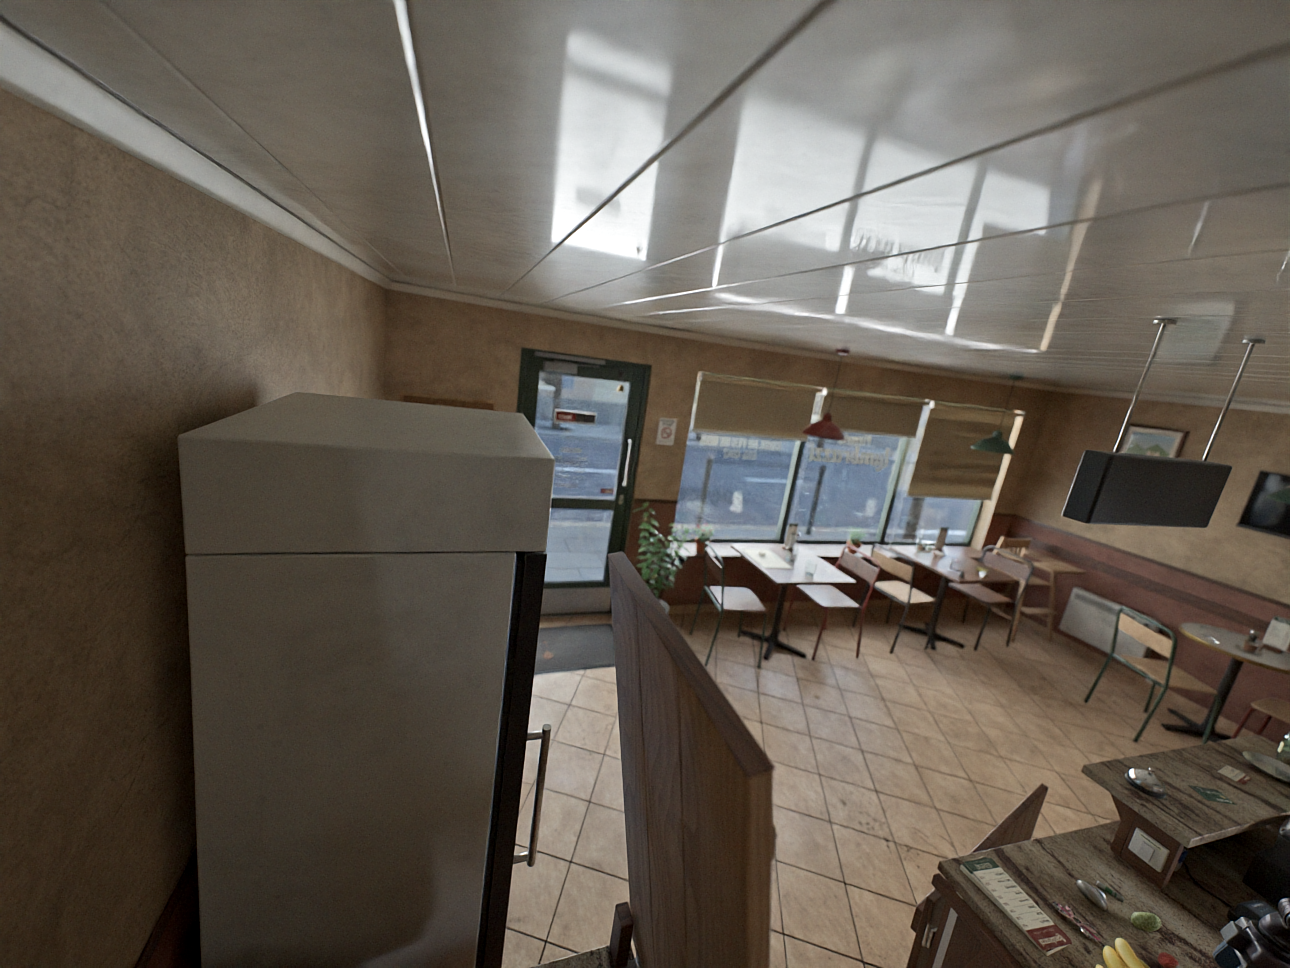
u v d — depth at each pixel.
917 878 2.417
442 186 0.836
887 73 0.377
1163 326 1.166
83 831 0.744
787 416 4.336
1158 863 1.483
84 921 0.761
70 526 0.675
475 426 1.221
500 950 1.272
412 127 0.609
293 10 0.411
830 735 3.250
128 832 0.854
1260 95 0.355
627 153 0.582
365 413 1.187
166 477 0.883
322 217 1.308
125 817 0.842
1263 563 3.878
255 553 0.886
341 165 0.813
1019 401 5.088
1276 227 0.575
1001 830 1.747
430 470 0.930
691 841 0.641
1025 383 5.011
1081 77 0.358
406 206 1.026
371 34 0.426
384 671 1.001
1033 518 5.301
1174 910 1.431
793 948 2.051
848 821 2.654
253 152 0.825
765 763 0.468
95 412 0.708
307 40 0.452
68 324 0.654
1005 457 5.294
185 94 0.627
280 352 1.385
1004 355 2.488
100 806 0.777
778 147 0.516
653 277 1.443
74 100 0.618
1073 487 1.254
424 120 0.588
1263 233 0.596
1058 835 1.614
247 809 0.988
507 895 1.237
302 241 1.480
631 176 0.663
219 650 0.901
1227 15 0.290
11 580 0.593
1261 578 3.883
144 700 0.867
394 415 1.214
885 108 0.423
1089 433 4.902
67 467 0.664
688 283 1.467
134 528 0.806
